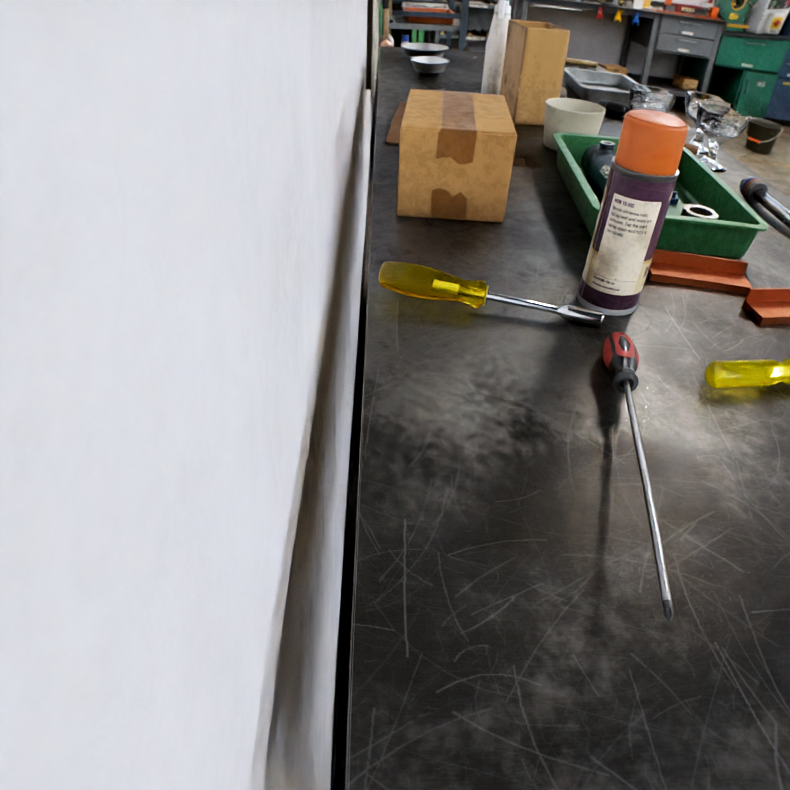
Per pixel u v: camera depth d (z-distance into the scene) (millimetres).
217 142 214
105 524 130
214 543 224
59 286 108
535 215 839
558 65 1155
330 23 641
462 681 318
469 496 423
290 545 437
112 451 133
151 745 151
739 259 761
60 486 109
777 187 3881
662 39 4880
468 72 1656
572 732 296
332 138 733
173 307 173
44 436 104
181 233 178
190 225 186
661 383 539
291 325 414
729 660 327
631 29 5361
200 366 201
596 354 571
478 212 804
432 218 817
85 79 110
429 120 768
